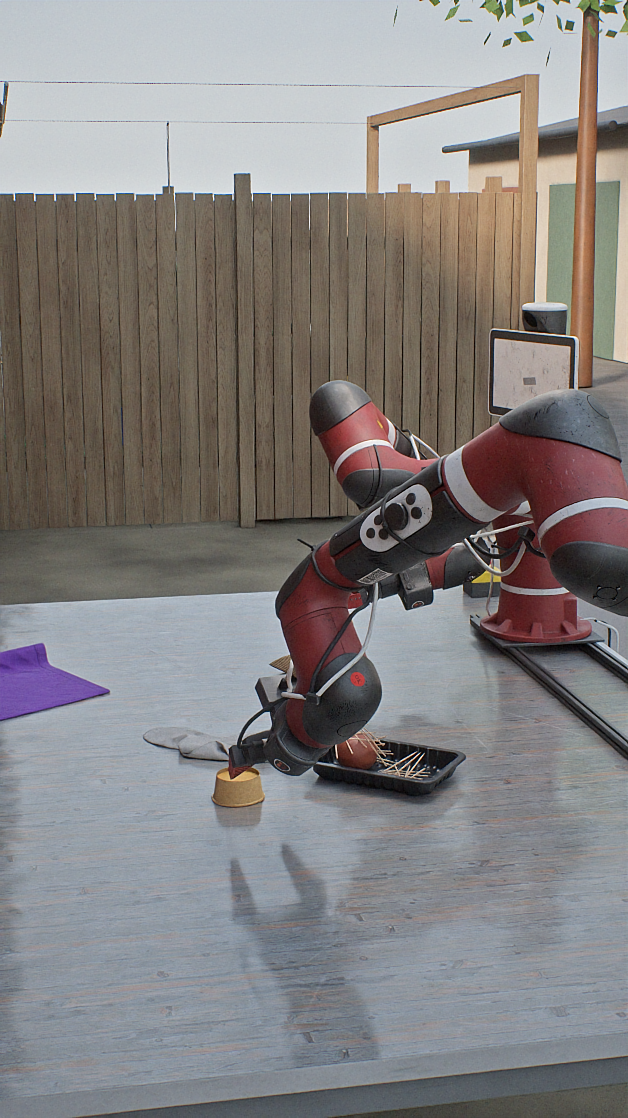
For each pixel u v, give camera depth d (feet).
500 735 7.960
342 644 6.054
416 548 5.799
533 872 6.303
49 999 5.297
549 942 5.696
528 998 5.290
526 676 8.974
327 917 5.907
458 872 6.306
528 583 9.410
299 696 6.028
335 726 6.034
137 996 5.315
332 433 8.195
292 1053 4.950
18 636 9.874
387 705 8.455
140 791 7.207
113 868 6.358
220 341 27.394
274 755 6.279
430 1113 9.787
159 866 6.376
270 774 7.419
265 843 6.605
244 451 27.825
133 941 5.718
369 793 7.170
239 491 28.035
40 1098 4.719
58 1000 5.290
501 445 5.476
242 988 5.367
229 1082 4.830
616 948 5.648
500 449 5.478
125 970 5.499
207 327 27.297
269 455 28.007
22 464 27.176
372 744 7.351
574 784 7.272
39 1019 5.166
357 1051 4.960
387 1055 4.936
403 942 5.701
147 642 9.723
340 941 5.711
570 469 5.240
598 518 5.148
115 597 23.050
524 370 9.340
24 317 26.647
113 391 27.216
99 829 6.763
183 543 26.824
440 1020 5.149
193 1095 4.816
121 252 26.732
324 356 27.811
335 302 27.644
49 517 27.469
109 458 27.454
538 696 8.601
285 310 27.500
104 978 5.442
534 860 6.419
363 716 6.017
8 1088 4.758
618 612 5.335
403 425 28.370
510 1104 9.882
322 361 27.823
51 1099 4.727
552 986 5.372
